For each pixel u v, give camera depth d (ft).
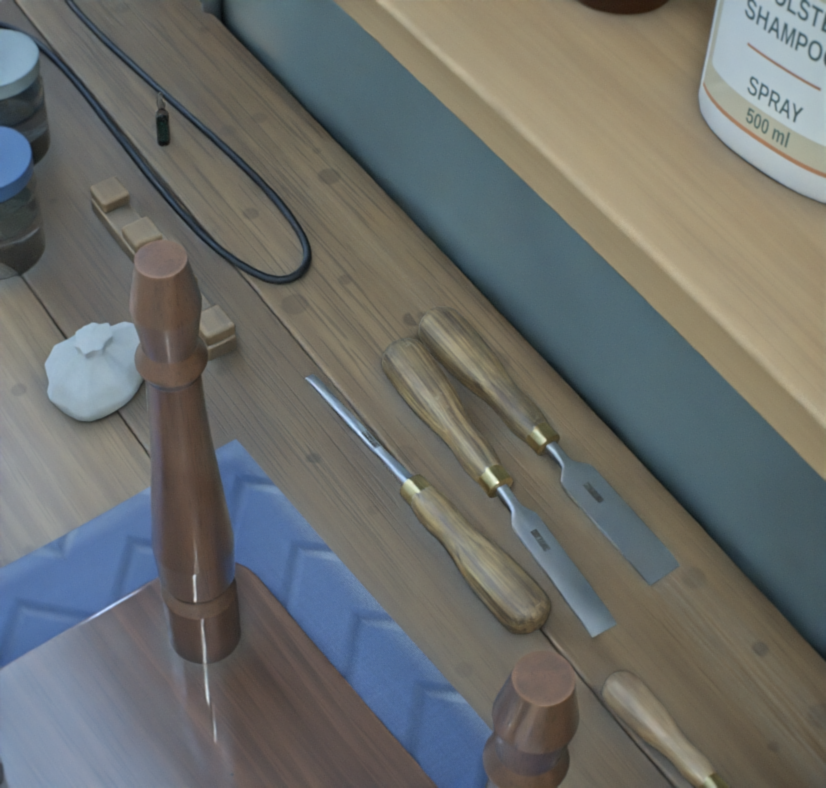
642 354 3.362
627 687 3.056
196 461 2.543
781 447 3.075
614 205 1.890
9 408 3.499
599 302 3.418
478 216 3.699
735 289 1.816
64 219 3.861
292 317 3.691
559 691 1.855
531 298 3.657
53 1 4.391
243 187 3.946
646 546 3.321
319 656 2.994
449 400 3.459
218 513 2.667
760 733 3.074
